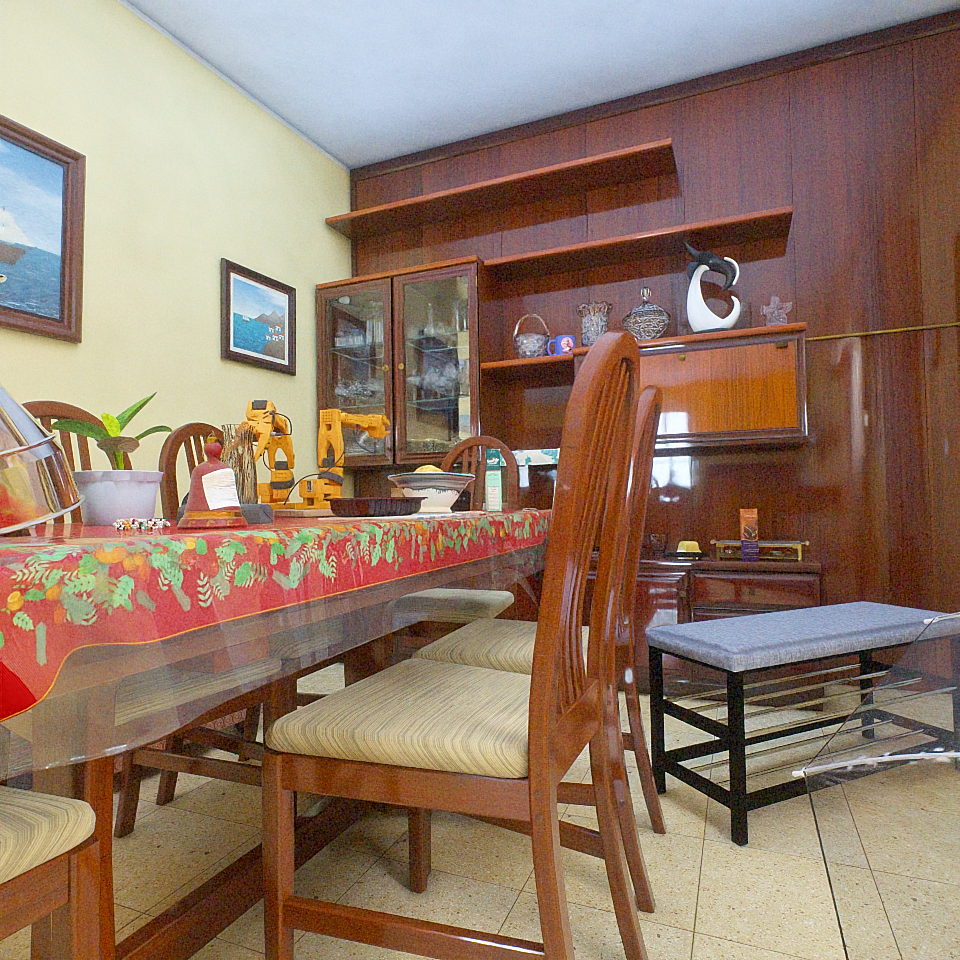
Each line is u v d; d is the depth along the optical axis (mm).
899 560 2511
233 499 919
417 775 845
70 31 2163
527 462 2791
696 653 1512
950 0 2426
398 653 2898
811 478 2639
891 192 2546
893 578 2517
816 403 2637
